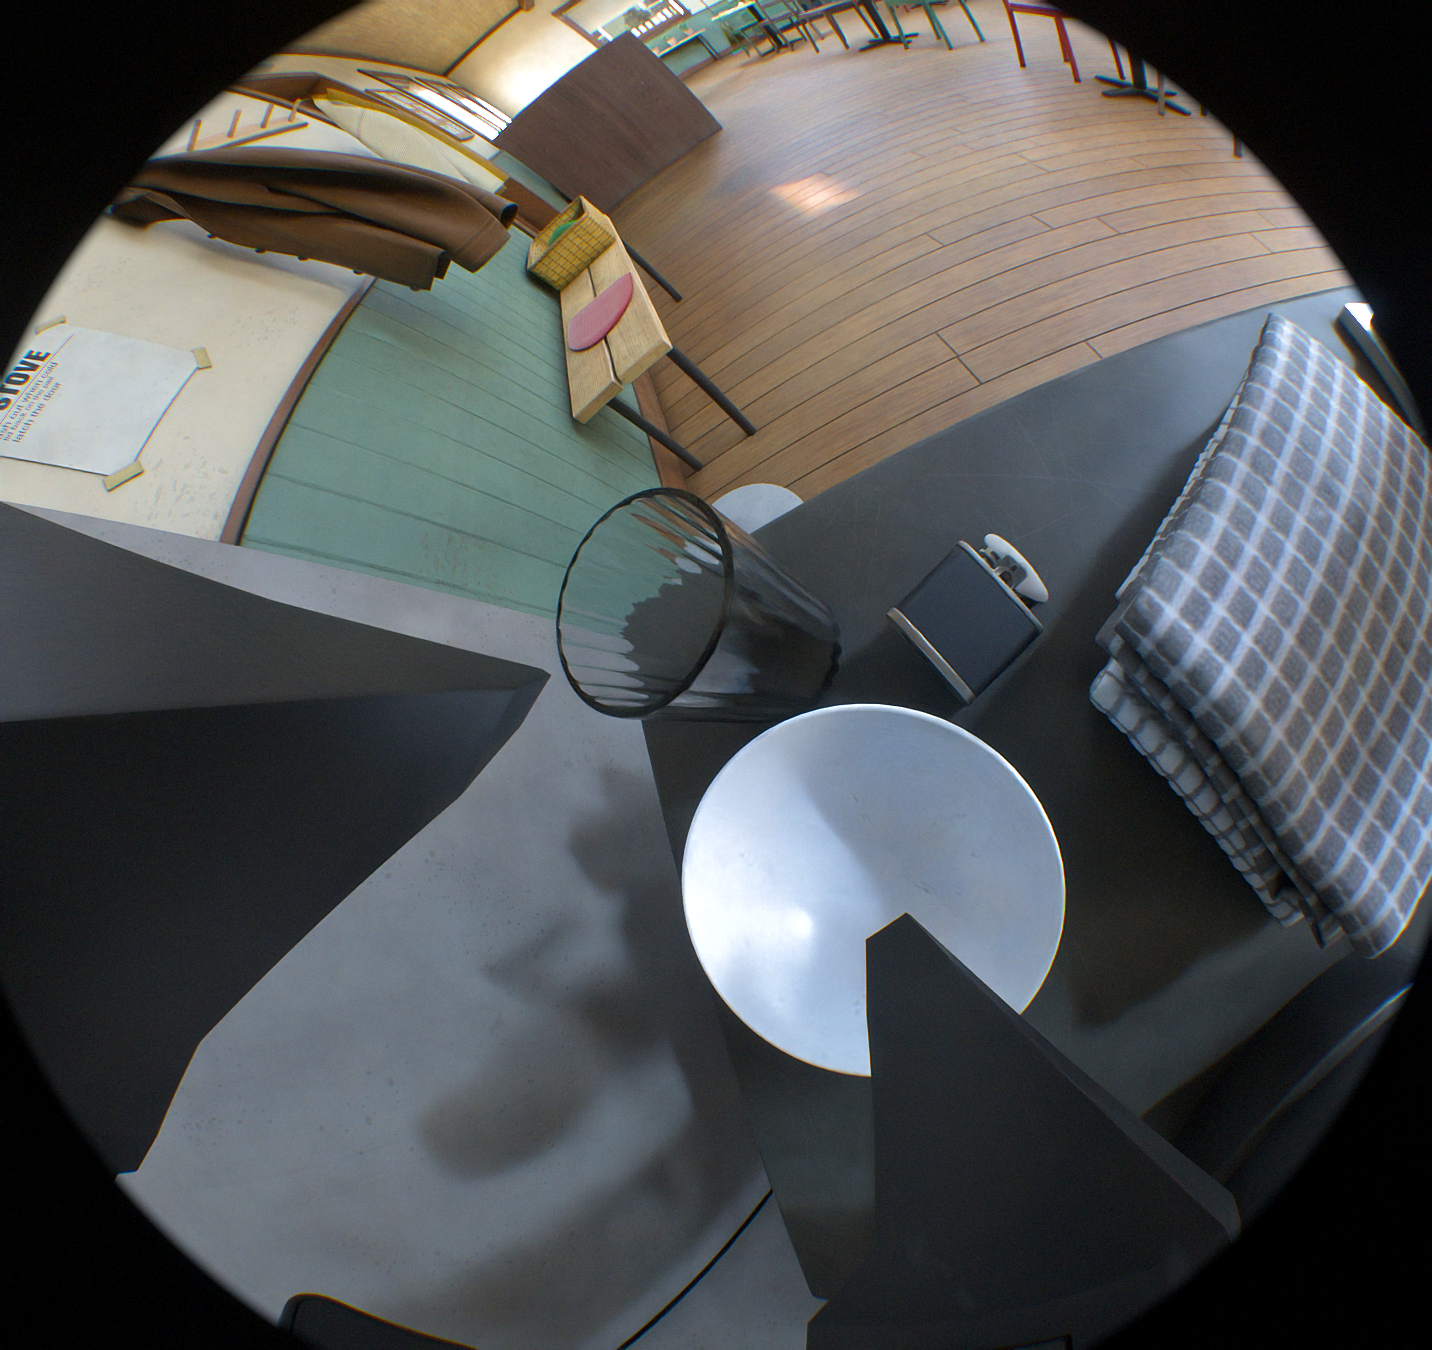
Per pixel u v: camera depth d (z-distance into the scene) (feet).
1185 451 0.311
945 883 0.452
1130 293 1.479
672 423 4.026
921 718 0.352
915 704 0.538
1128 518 0.376
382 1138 0.526
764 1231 0.994
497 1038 0.925
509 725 0.168
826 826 0.544
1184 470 0.316
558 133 4.128
